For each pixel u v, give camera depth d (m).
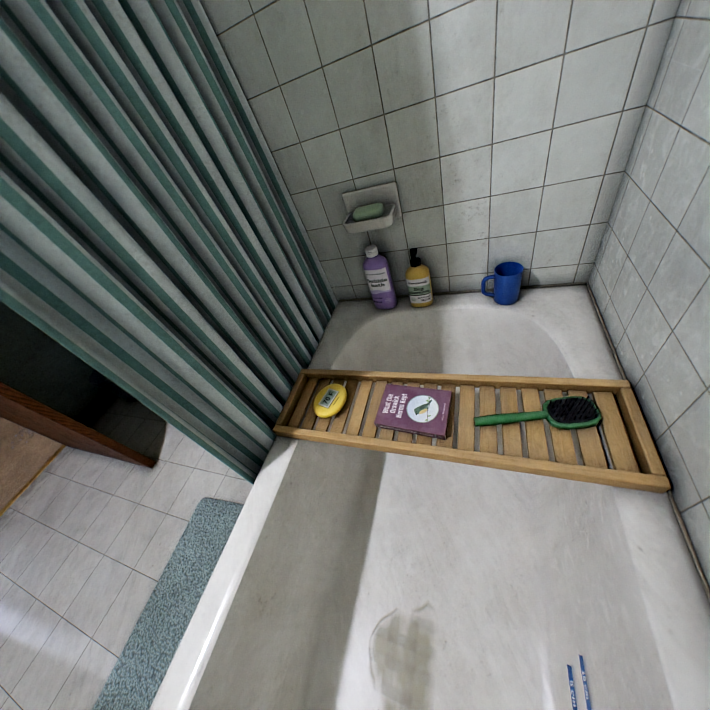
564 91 0.525
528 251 0.756
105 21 0.431
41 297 0.401
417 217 0.766
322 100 0.630
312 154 0.718
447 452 0.555
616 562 0.446
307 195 0.801
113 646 0.967
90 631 1.020
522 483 0.822
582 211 0.657
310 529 0.742
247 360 0.712
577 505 0.591
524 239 0.736
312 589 0.727
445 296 0.911
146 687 0.859
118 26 0.436
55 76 0.402
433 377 0.681
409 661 0.660
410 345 0.998
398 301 0.964
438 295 0.924
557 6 0.458
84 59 0.391
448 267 0.852
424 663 0.651
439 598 0.718
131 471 1.475
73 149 0.394
